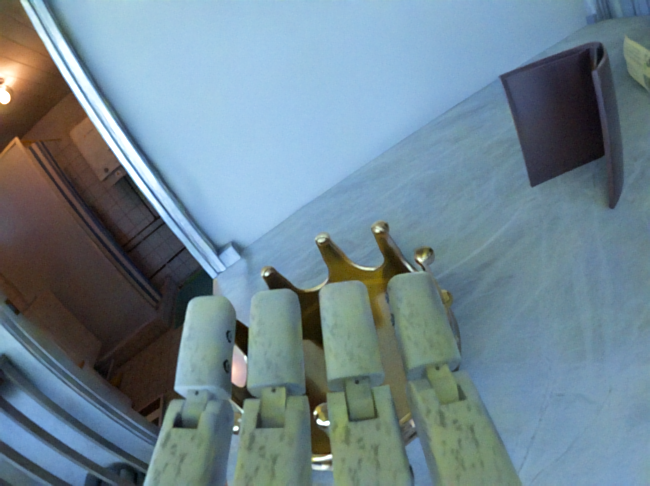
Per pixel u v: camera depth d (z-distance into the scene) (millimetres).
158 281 3031
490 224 273
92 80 365
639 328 128
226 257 504
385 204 408
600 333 143
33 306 1618
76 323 1976
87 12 333
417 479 139
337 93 510
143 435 981
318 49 476
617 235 182
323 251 279
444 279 252
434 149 468
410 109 562
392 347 219
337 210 469
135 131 422
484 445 51
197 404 68
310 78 488
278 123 495
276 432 59
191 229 470
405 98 552
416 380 72
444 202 341
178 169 464
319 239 271
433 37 531
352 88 515
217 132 467
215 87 444
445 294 203
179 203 476
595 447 101
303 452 56
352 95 519
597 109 225
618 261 167
